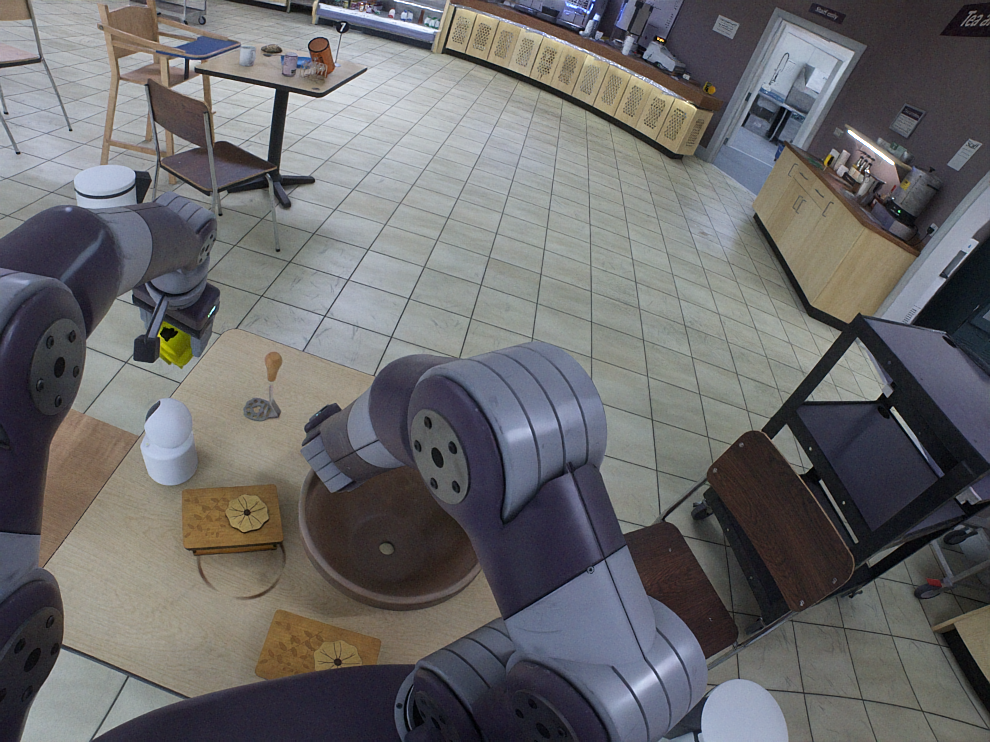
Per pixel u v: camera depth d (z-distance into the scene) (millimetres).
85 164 2634
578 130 5516
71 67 3578
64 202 2338
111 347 1822
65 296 236
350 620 744
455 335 2461
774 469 1184
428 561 836
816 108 7093
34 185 2366
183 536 711
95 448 1078
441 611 798
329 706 445
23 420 213
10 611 215
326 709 442
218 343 1047
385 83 4971
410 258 2803
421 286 2654
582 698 239
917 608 2021
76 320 248
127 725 375
